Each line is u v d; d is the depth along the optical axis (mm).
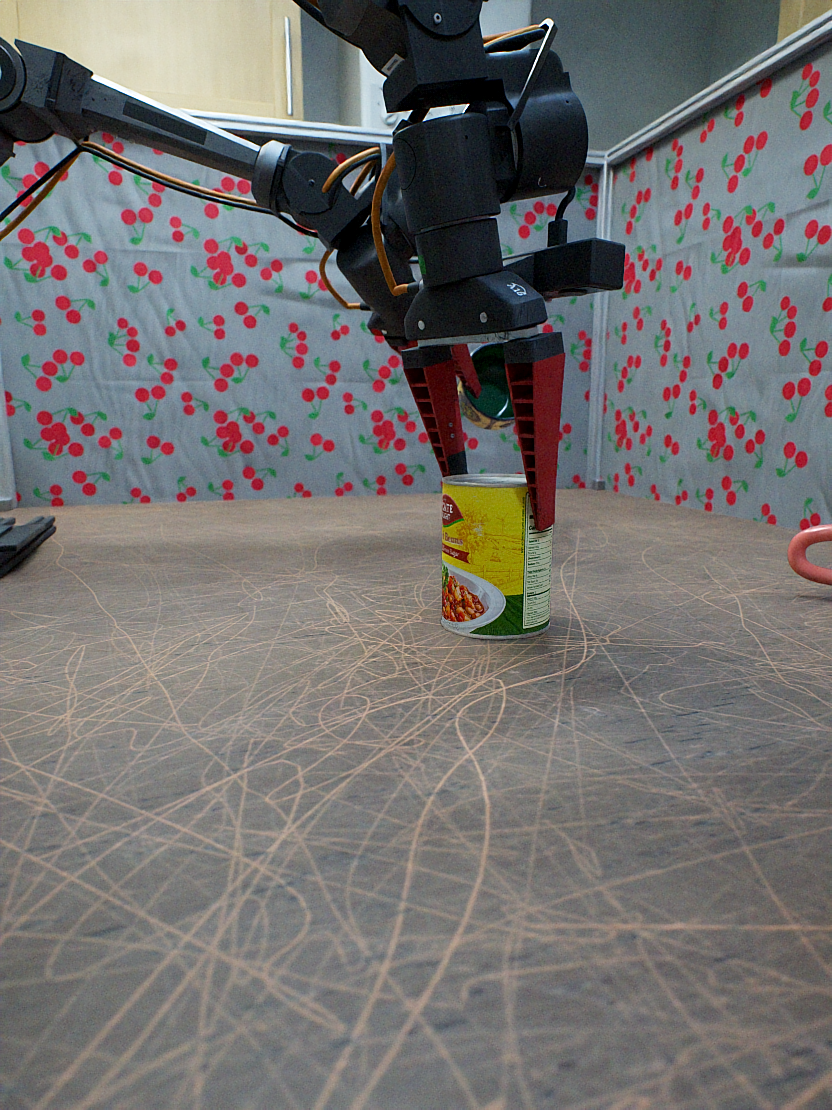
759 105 935
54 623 524
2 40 606
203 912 224
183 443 1176
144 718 364
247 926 218
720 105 1003
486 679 415
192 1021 184
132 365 1133
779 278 919
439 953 207
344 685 406
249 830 267
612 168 1258
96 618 536
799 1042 178
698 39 2098
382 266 505
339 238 690
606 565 711
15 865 247
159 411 1157
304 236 1164
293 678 417
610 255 439
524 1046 177
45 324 1091
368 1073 170
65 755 325
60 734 346
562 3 1979
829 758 321
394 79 412
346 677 418
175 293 1130
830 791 294
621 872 243
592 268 433
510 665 437
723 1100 163
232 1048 177
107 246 1093
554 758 322
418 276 755
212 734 346
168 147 660
